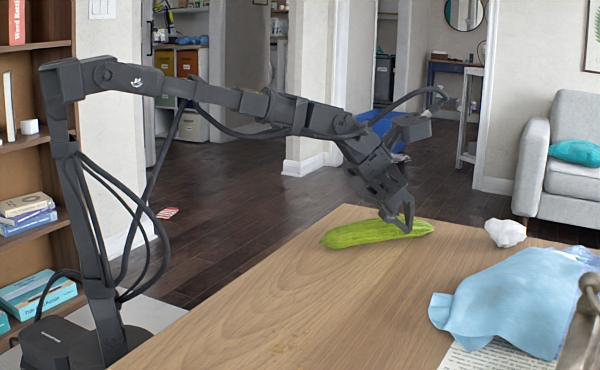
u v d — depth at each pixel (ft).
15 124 5.217
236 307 1.892
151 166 13.057
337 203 10.741
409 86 20.150
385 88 21.836
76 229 1.735
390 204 2.178
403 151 15.638
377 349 1.663
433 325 1.810
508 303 1.710
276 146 15.688
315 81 12.532
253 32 16.472
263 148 15.380
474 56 20.974
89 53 6.692
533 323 1.651
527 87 10.878
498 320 1.669
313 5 11.723
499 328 1.639
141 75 1.609
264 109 1.952
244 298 1.960
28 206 5.447
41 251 6.419
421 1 19.967
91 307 1.781
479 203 11.053
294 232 9.144
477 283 1.920
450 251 2.449
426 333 1.759
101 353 1.969
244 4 15.688
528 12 10.378
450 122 21.376
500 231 2.456
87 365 1.879
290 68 11.915
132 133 7.824
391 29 22.238
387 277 2.173
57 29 5.391
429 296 2.018
